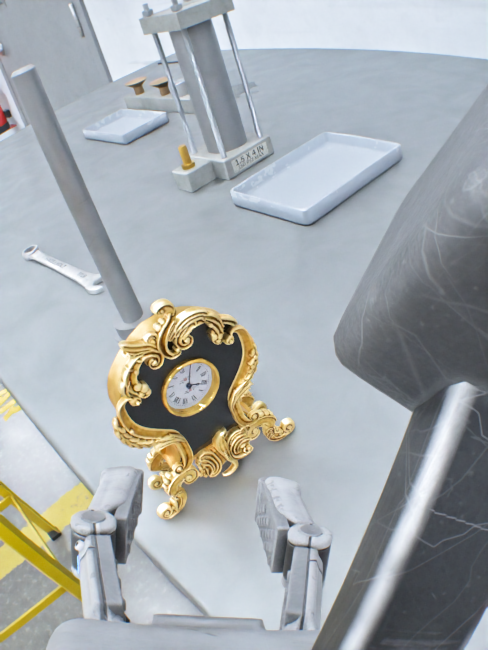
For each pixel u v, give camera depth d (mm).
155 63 1213
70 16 1504
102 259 367
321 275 411
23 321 476
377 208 463
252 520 272
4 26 1903
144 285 465
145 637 83
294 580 122
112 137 789
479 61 713
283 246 455
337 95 711
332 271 411
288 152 599
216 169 584
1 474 1640
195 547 268
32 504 1517
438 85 663
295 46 1000
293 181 534
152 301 444
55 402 381
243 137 588
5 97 2395
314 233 458
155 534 279
